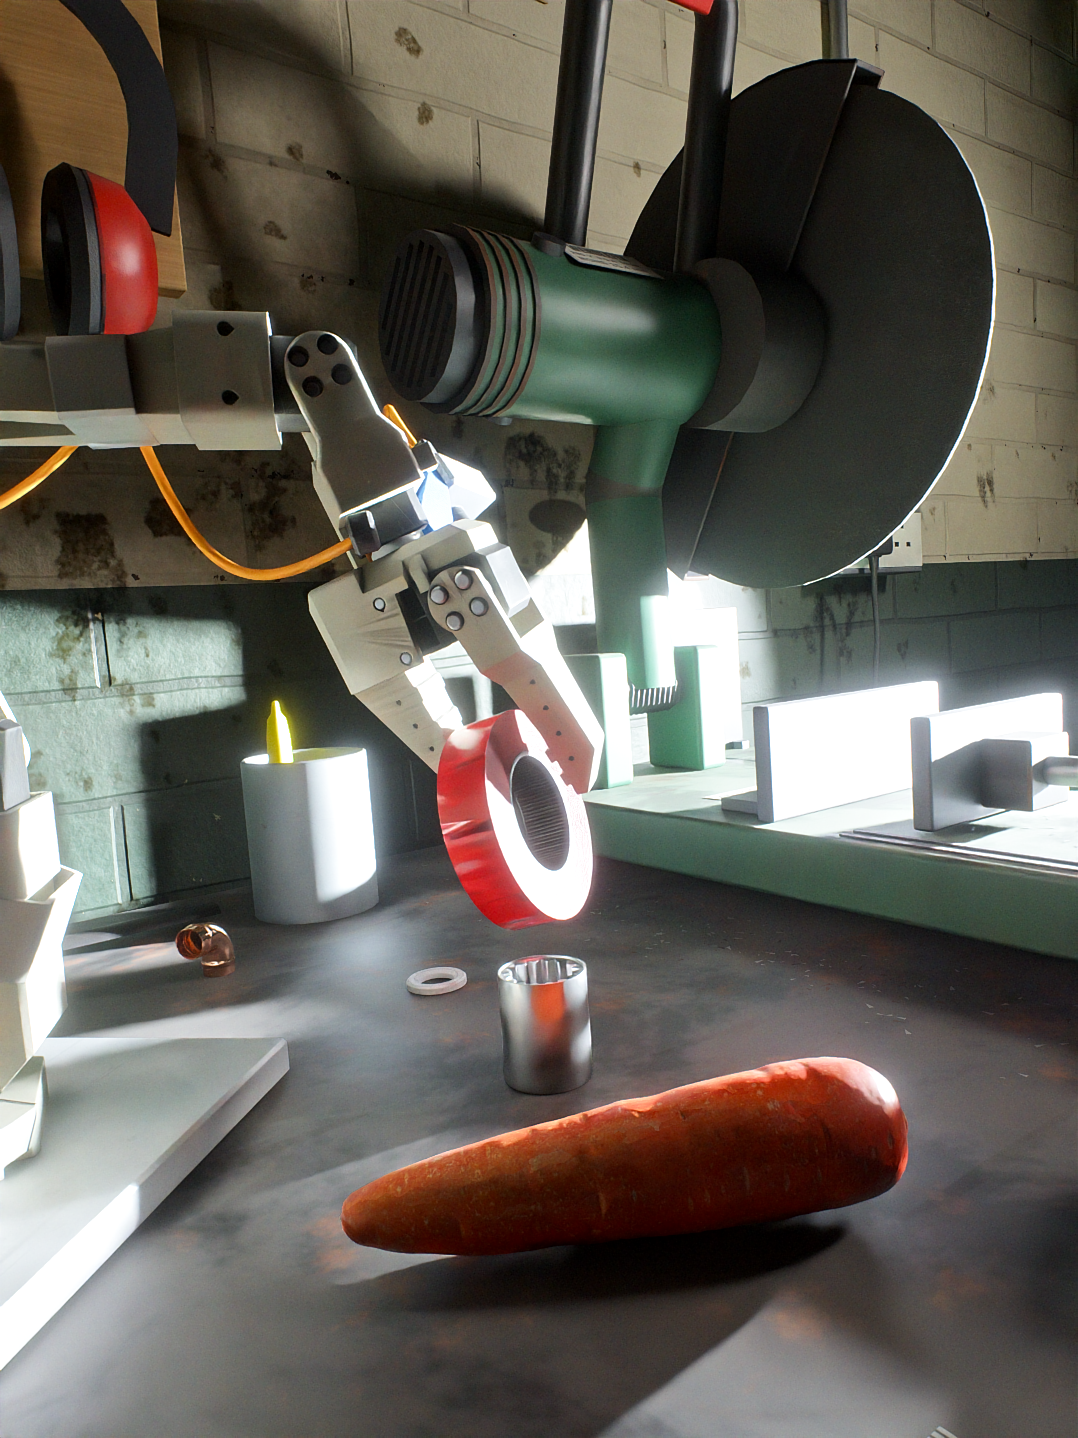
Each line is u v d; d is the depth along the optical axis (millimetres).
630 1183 263
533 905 329
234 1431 220
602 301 644
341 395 316
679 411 727
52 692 659
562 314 625
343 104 765
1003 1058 372
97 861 679
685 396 714
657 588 763
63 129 592
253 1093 372
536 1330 245
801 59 1067
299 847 614
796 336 696
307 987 502
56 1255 266
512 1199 263
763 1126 267
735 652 919
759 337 681
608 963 506
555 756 347
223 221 715
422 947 554
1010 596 1351
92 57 600
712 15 687
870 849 506
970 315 637
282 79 737
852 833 536
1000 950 486
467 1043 419
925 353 664
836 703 606
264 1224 298
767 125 728
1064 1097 340
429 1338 245
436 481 387
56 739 662
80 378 300
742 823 582
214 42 707
